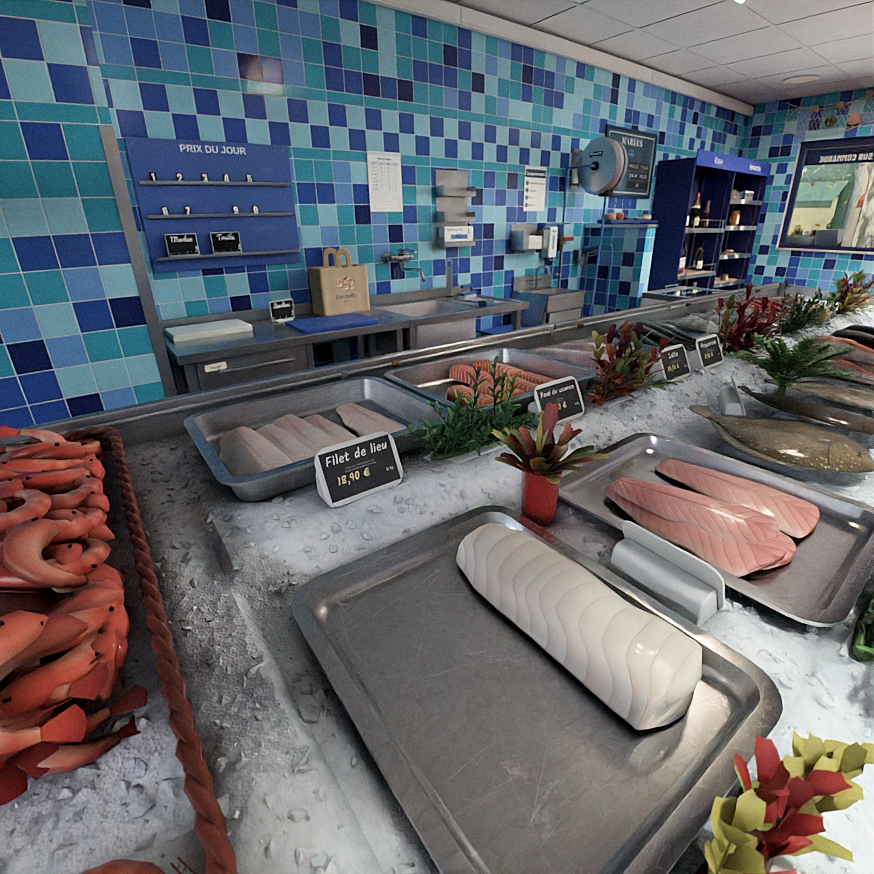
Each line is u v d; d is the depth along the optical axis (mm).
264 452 597
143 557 379
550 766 295
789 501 540
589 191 3394
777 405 808
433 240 2967
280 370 2088
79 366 1599
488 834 261
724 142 4617
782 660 361
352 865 243
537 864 247
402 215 2783
